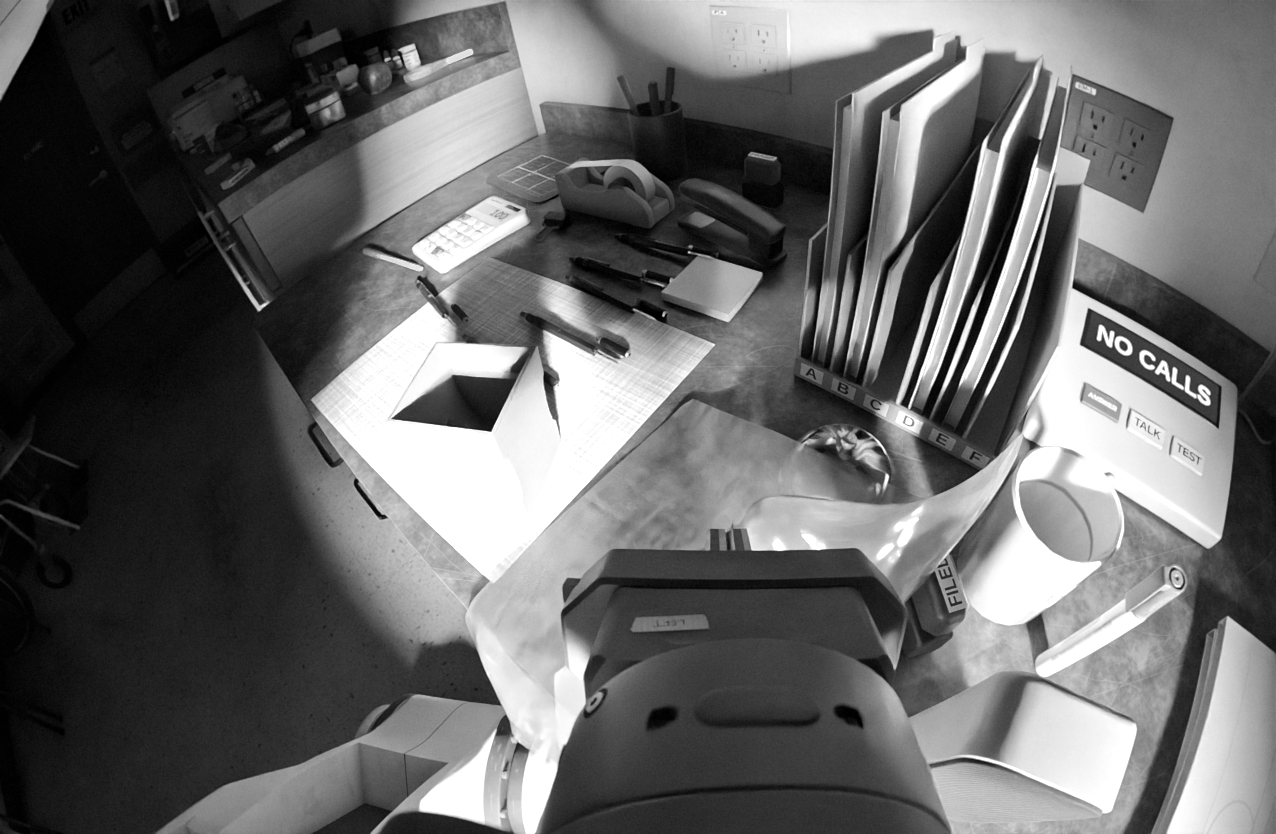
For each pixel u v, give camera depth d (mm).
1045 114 378
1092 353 348
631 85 744
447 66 849
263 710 962
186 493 1469
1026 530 221
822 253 365
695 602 154
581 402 451
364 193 773
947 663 268
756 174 599
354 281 667
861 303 360
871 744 74
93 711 912
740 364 456
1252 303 283
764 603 151
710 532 240
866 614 139
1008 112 266
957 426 374
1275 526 228
